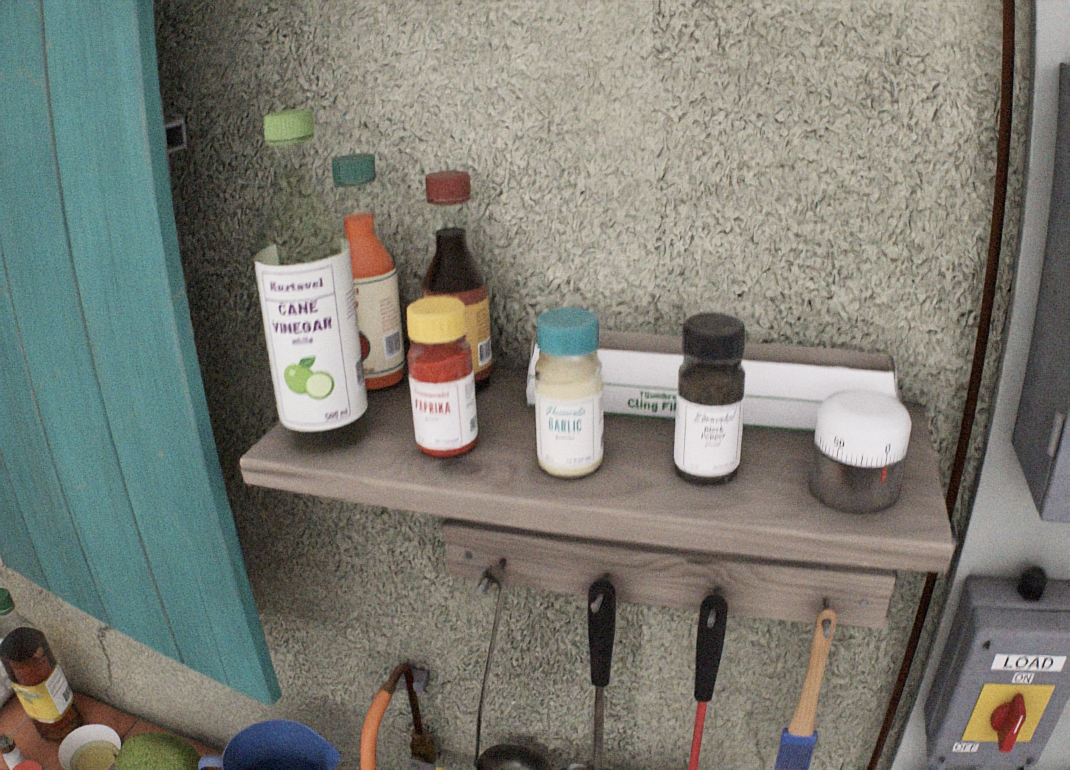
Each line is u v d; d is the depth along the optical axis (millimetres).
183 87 712
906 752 775
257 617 698
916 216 589
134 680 1155
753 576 733
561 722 912
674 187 637
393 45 647
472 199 685
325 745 898
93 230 572
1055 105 501
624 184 647
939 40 528
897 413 497
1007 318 588
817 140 590
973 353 616
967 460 652
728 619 789
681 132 617
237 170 735
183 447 620
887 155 577
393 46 648
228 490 909
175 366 587
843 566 716
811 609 731
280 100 694
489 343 677
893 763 786
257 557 938
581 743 918
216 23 677
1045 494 510
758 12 562
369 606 916
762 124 597
